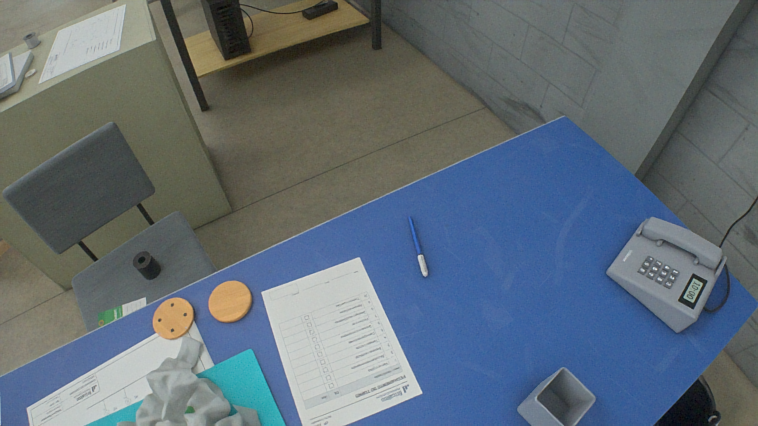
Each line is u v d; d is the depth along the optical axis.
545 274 0.791
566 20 1.478
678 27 0.962
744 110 0.993
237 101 2.331
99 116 1.178
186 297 0.783
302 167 1.993
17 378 0.671
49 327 1.509
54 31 1.260
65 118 1.111
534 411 0.584
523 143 1.009
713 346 0.674
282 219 1.812
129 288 1.099
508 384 0.669
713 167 1.170
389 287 0.787
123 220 1.537
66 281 1.585
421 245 0.840
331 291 0.784
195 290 0.792
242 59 2.253
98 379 0.680
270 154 2.055
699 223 1.305
